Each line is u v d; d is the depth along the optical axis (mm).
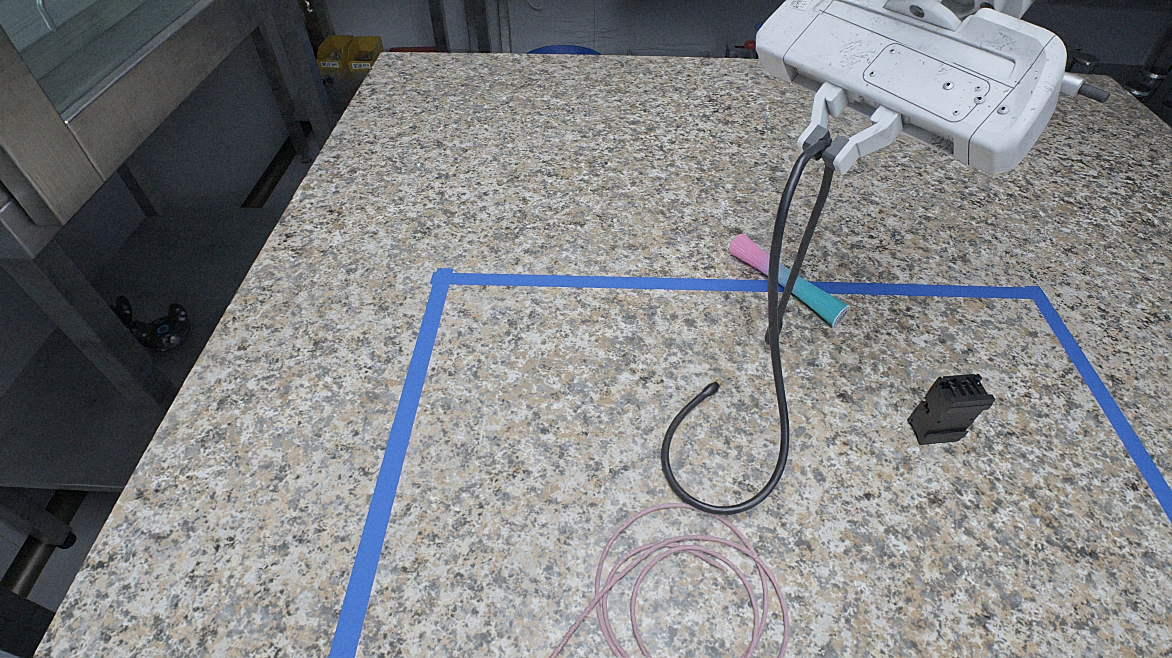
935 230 714
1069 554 448
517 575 437
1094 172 808
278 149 2184
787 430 456
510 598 426
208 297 1282
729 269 662
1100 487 486
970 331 604
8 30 821
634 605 420
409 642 405
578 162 802
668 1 2293
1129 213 745
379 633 408
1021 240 704
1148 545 452
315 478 487
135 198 1432
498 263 665
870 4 398
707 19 2340
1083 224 728
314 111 1257
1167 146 862
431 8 1785
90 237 1351
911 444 514
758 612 417
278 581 430
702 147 831
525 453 505
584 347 585
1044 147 849
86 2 889
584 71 985
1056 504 476
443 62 1005
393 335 592
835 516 469
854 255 681
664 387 553
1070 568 440
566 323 606
